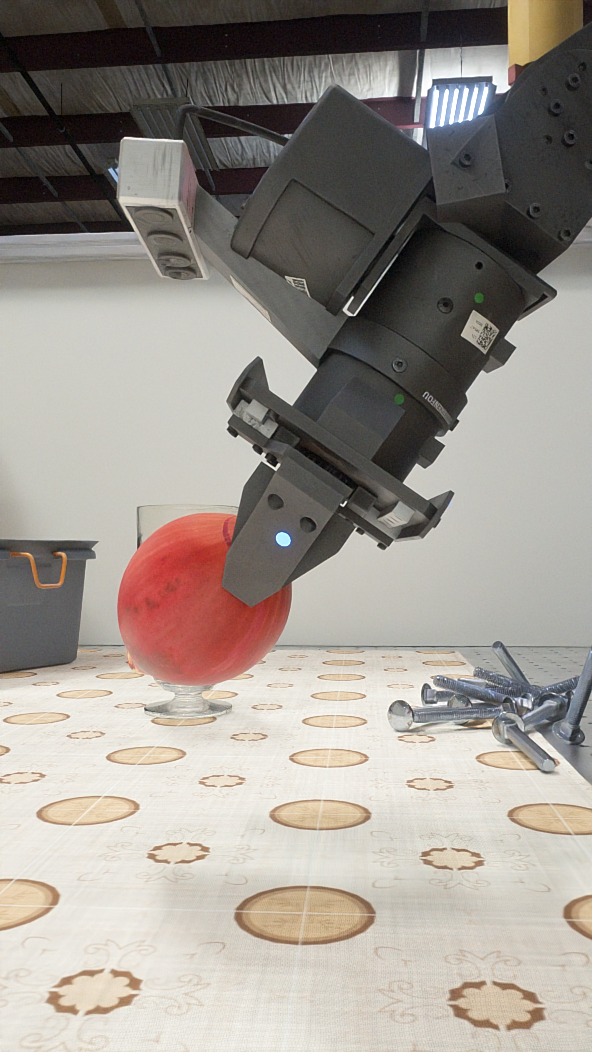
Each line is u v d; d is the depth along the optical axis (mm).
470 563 1153
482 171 328
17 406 1205
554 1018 231
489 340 347
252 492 326
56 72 7741
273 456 325
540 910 300
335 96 330
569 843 369
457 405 348
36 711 683
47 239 1178
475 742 566
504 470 1154
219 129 8397
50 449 1200
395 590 1159
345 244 333
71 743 568
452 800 434
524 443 1153
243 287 362
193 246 366
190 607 327
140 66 7659
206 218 353
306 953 269
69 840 375
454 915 296
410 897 312
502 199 330
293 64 7614
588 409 1148
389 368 332
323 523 294
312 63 7602
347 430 307
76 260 1197
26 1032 225
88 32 7243
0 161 9385
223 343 1186
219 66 7656
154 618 332
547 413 1152
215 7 6885
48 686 812
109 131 8497
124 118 8487
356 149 330
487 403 1158
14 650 907
